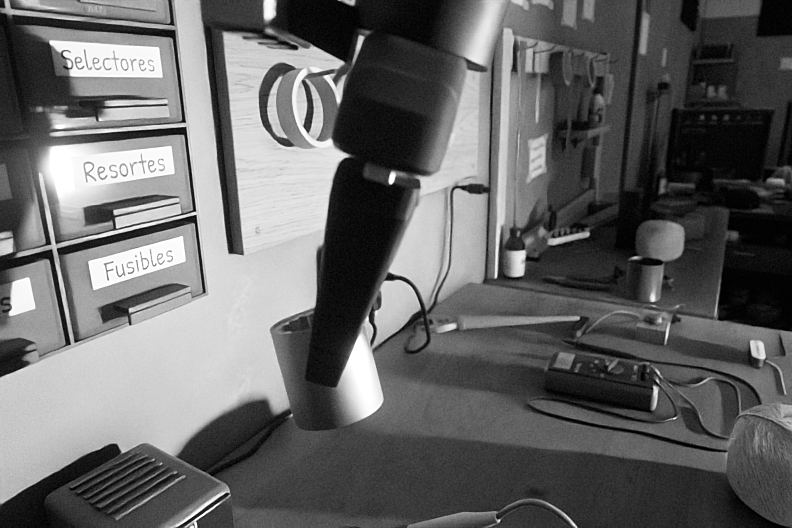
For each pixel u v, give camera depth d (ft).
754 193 8.893
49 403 1.634
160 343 1.940
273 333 0.893
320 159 2.454
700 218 5.577
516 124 4.755
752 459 1.844
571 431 2.400
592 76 6.111
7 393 1.531
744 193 8.925
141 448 1.782
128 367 1.844
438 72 0.666
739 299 10.435
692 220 5.595
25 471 1.600
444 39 0.722
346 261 0.735
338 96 2.304
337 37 0.781
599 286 4.247
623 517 1.916
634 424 2.443
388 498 2.023
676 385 2.756
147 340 1.893
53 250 1.085
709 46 17.731
